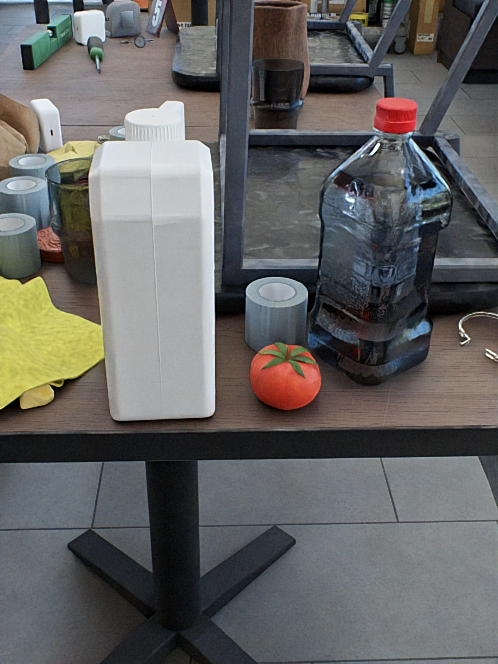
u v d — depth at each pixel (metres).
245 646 1.299
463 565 1.455
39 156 0.965
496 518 1.559
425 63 4.844
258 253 0.791
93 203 0.509
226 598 1.344
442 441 0.615
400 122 0.562
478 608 1.373
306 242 0.815
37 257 0.808
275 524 1.534
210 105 1.353
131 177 0.505
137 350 0.564
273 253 0.792
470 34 1.013
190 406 0.595
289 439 0.607
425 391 0.647
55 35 1.646
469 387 0.653
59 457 0.607
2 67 1.523
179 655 1.282
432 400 0.636
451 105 4.062
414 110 0.563
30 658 1.272
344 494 1.608
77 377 0.654
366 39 5.414
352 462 1.692
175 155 0.527
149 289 0.538
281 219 0.864
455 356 0.692
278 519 1.545
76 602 1.367
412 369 0.674
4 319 0.698
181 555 1.169
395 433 0.608
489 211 0.851
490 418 0.618
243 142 0.655
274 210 0.885
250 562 1.402
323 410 0.622
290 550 1.478
